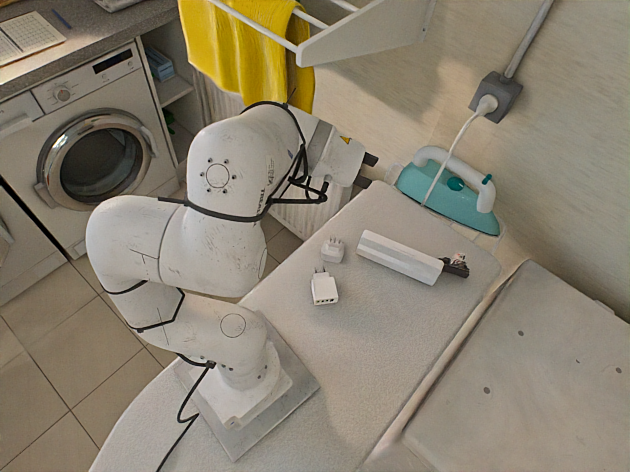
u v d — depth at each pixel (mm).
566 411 790
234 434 703
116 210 366
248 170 327
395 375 782
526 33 767
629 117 751
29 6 1345
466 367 827
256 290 864
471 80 919
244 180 327
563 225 984
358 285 883
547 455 746
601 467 740
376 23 758
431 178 987
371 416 740
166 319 516
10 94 1164
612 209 878
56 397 1536
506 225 1016
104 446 693
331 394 757
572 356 851
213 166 324
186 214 366
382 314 849
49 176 1428
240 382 617
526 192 999
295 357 781
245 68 870
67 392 1547
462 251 945
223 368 573
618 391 817
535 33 758
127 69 1450
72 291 1770
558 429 772
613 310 1034
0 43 1222
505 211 1078
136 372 1600
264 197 347
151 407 729
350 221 975
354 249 932
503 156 982
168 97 1715
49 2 1364
